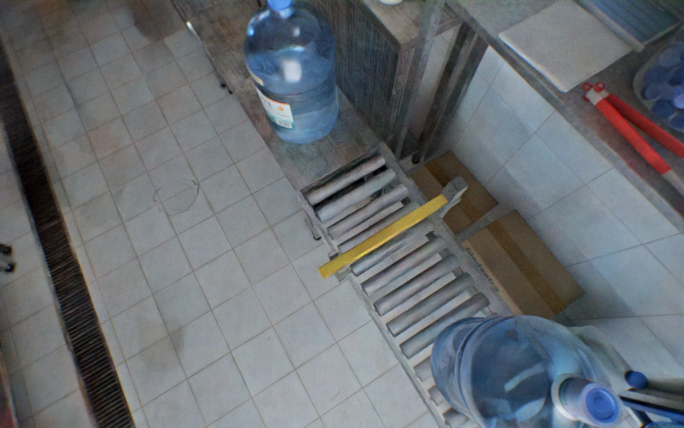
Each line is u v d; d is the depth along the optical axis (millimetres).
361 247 921
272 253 1527
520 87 938
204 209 1612
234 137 1739
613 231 914
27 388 1378
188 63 1915
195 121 1782
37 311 1481
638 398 1105
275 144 1194
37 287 1516
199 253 1540
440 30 807
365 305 1020
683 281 813
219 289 1482
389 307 1012
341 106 1237
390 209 1575
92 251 1563
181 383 1362
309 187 1155
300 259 1513
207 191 1643
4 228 1619
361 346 1382
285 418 1306
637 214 828
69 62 1952
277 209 1597
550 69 548
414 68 848
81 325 1453
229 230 1571
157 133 1766
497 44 590
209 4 1559
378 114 1082
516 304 1070
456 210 1245
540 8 606
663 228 789
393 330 988
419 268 1479
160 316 1452
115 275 1521
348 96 1233
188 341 1414
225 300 1465
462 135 1289
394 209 1575
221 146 1724
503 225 1157
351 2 870
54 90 1887
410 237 1075
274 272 1498
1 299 1504
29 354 1422
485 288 1020
